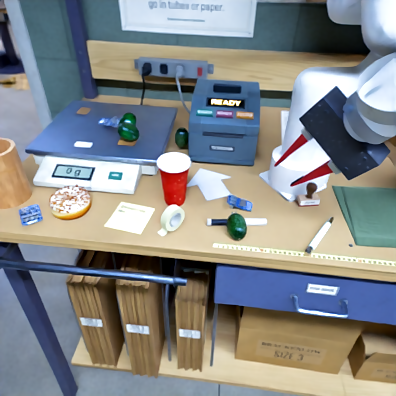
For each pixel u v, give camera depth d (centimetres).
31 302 96.3
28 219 75.7
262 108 125.7
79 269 71.8
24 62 128.7
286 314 106.7
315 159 84.2
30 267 72.5
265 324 112.2
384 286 73.3
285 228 76.2
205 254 70.8
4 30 390.9
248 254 69.9
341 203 83.3
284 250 71.0
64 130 96.3
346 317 74.8
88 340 116.2
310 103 72.9
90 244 72.8
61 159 88.1
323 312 74.9
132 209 79.9
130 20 116.4
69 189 79.4
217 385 137.9
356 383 123.3
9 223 75.5
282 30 113.4
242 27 113.8
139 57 117.5
